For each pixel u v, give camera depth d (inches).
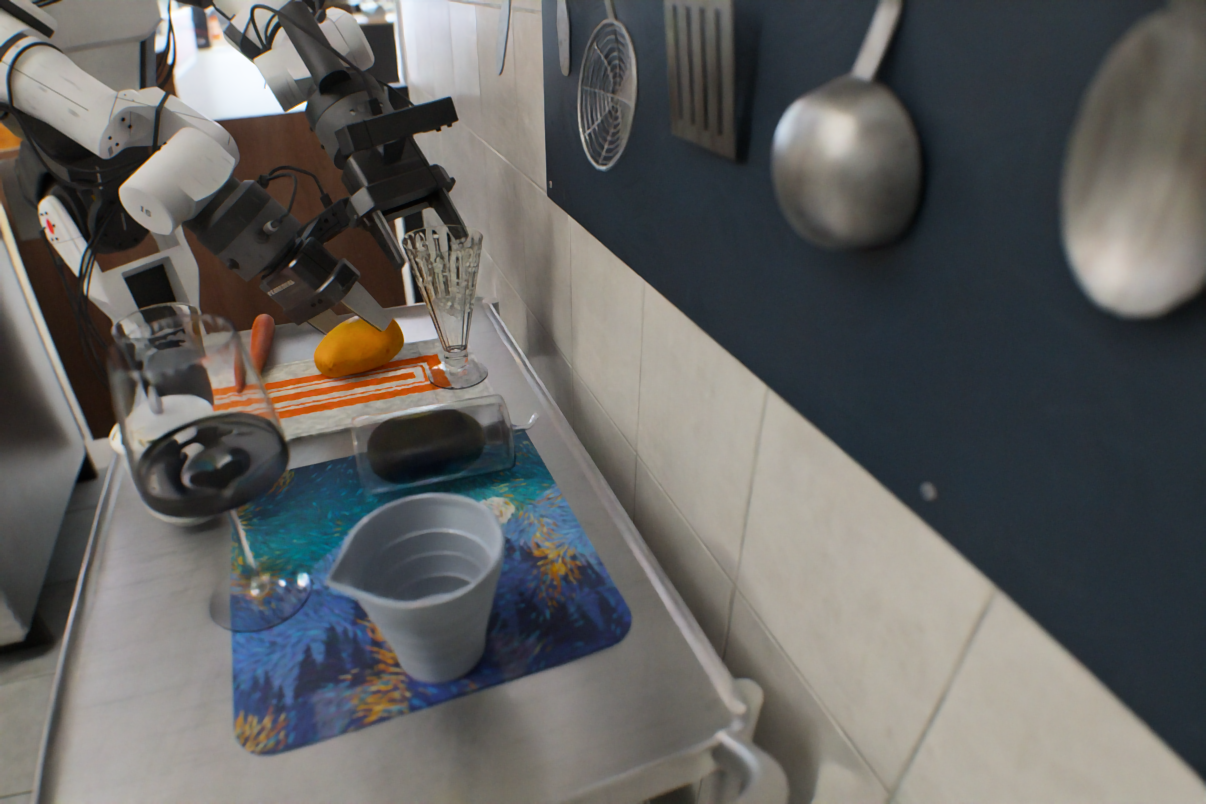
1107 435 10.00
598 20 23.85
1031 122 10.12
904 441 14.22
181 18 423.49
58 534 69.80
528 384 32.43
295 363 33.59
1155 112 8.10
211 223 27.34
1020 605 12.12
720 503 22.92
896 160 11.95
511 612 21.09
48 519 62.88
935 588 14.38
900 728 16.26
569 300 33.64
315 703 18.30
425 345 35.23
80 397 71.89
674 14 17.61
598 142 26.04
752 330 18.76
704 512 24.19
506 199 41.03
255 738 17.32
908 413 13.96
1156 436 9.27
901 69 12.26
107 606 20.83
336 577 17.02
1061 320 10.39
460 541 19.92
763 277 17.79
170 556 22.79
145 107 26.35
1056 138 9.80
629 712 18.35
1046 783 12.26
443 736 17.68
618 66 22.44
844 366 15.54
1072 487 10.74
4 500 55.06
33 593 56.63
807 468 17.94
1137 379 9.40
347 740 17.48
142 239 42.48
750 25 16.09
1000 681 13.05
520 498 25.52
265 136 66.67
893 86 12.54
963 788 14.46
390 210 30.14
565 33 26.53
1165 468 9.21
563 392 37.78
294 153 68.51
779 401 18.54
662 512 27.83
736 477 21.56
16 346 62.74
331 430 28.89
